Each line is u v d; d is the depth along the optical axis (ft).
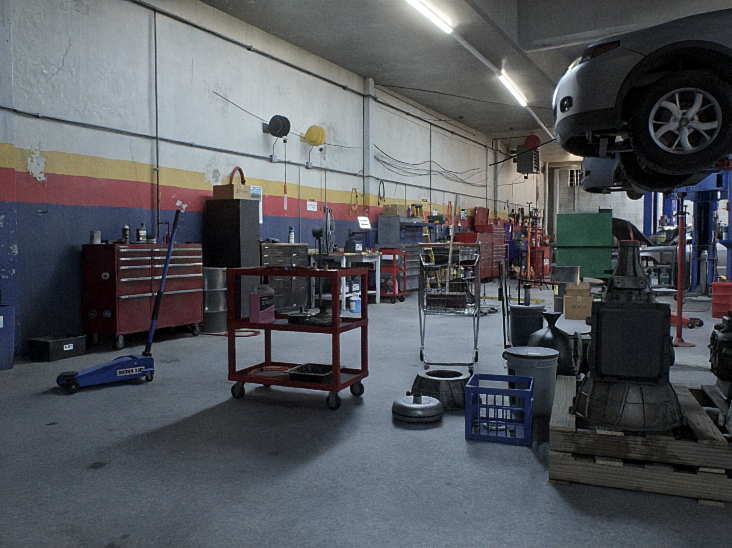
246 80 26.120
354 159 34.113
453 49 29.769
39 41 18.060
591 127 14.435
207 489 8.180
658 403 8.052
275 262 25.016
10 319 15.951
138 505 7.678
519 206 63.381
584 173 33.596
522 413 11.563
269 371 13.617
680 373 15.235
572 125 14.906
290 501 7.796
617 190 35.849
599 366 8.103
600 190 37.586
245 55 26.026
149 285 19.624
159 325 20.018
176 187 22.851
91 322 19.201
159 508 7.591
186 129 23.216
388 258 35.295
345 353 18.205
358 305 28.670
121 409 12.128
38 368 16.115
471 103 41.426
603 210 69.267
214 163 24.563
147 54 21.531
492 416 11.569
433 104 41.704
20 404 12.505
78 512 7.474
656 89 13.525
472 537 6.822
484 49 29.775
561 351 12.701
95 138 19.797
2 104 16.875
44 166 18.299
